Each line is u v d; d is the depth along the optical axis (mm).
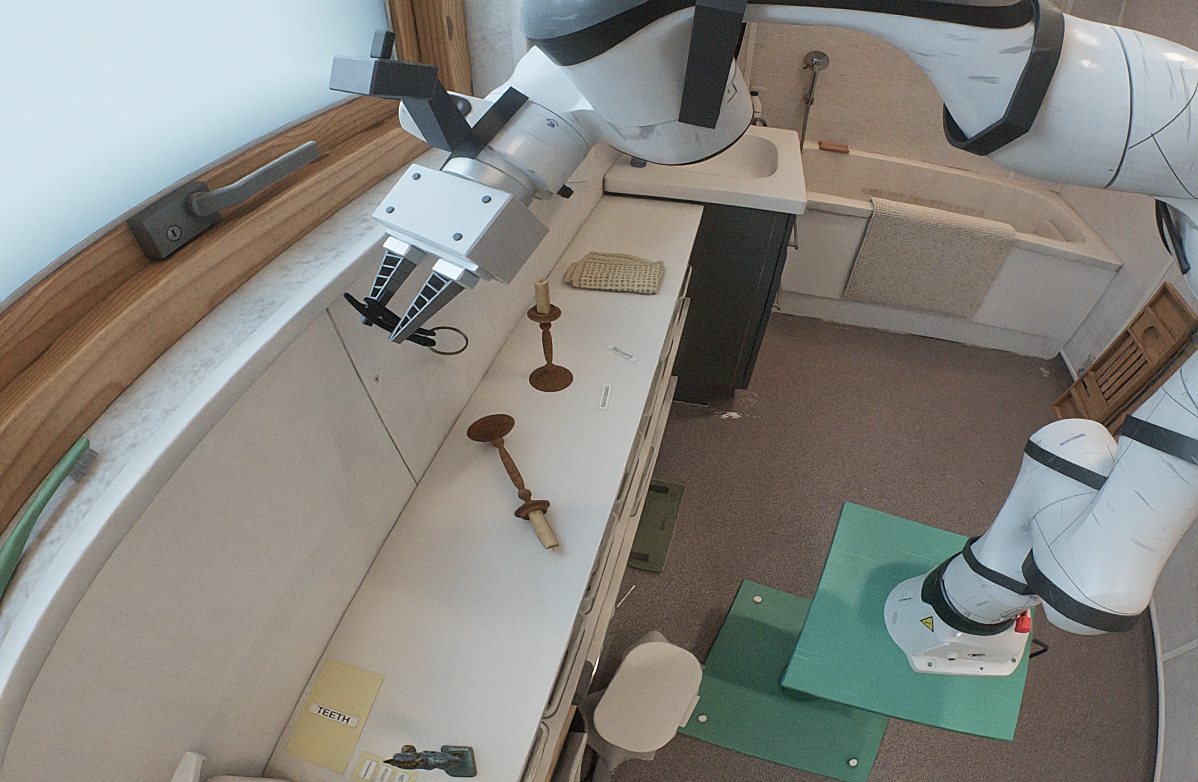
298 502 422
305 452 423
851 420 1690
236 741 342
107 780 200
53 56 220
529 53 351
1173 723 710
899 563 717
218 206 371
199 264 364
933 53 199
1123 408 1372
